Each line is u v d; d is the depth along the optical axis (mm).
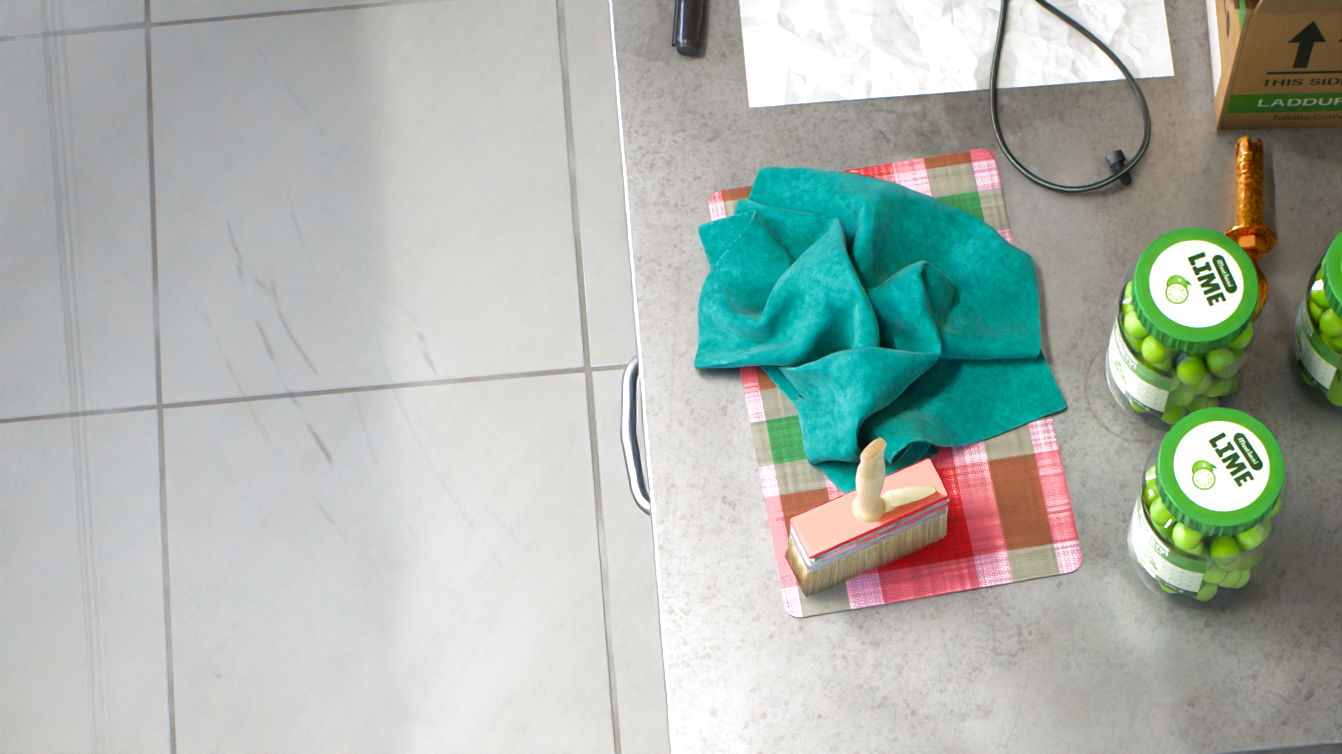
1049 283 2448
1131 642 2373
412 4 3456
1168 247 2303
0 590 3278
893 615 2377
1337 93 2435
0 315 3358
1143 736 2354
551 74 3434
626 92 2488
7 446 3320
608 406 3335
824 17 2505
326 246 3380
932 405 2407
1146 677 2366
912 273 2390
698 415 2417
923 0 2509
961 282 2436
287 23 3449
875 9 2507
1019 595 2382
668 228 2457
